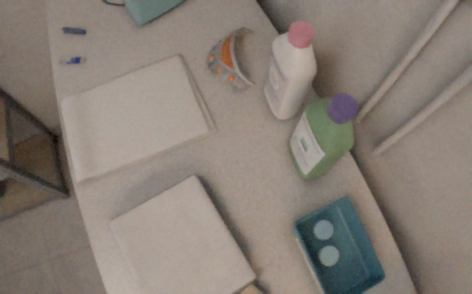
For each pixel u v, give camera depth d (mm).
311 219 588
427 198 534
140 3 716
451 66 378
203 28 766
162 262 523
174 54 737
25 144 1517
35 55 1084
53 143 1556
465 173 415
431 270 574
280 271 558
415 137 519
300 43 464
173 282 510
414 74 463
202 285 508
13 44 978
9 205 1392
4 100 1137
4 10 835
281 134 659
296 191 614
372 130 656
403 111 528
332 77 740
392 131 584
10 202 1398
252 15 781
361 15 534
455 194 451
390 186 657
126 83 703
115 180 625
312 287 545
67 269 1376
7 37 936
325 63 745
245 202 608
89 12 801
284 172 629
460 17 326
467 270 453
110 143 649
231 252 527
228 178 626
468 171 408
